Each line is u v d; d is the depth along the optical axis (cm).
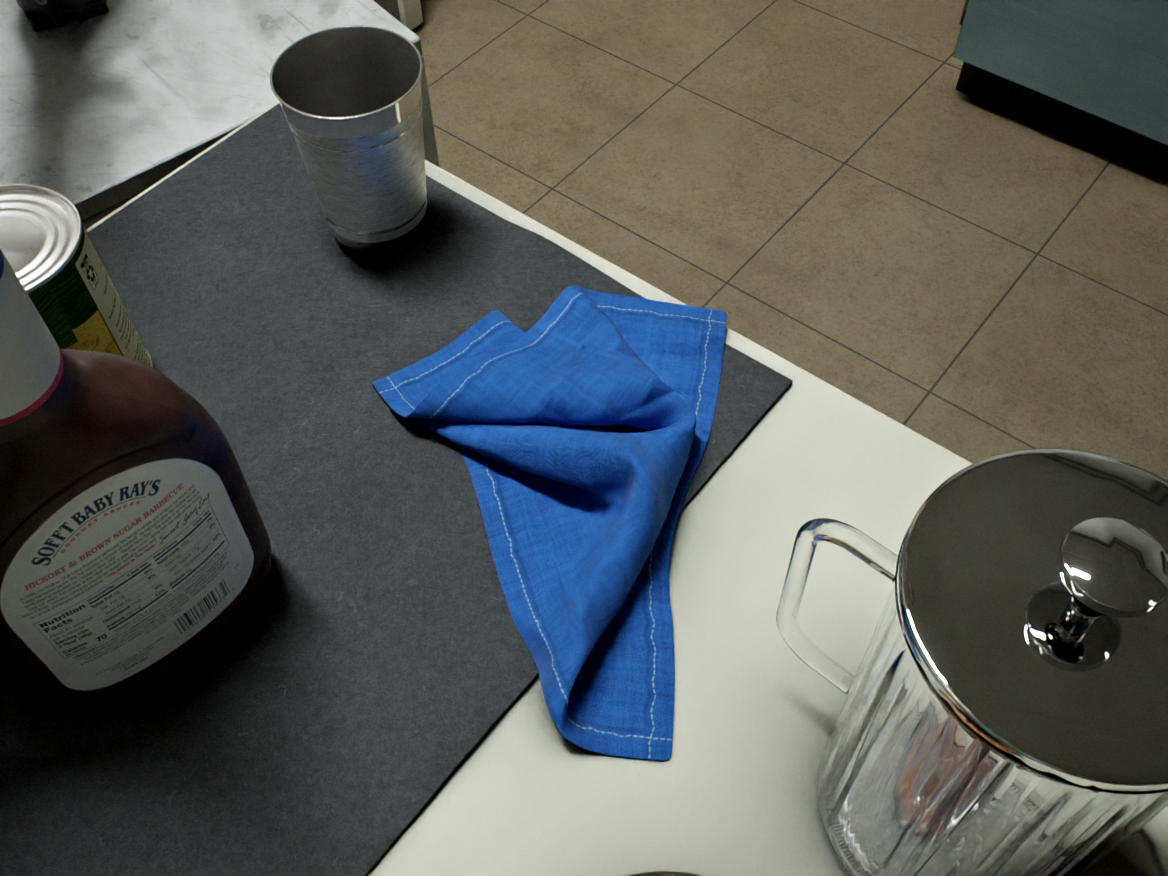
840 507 54.2
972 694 29.8
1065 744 29.0
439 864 44.6
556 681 46.9
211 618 47.6
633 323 60.7
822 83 193.2
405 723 47.7
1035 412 151.4
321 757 46.9
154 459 39.9
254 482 54.7
